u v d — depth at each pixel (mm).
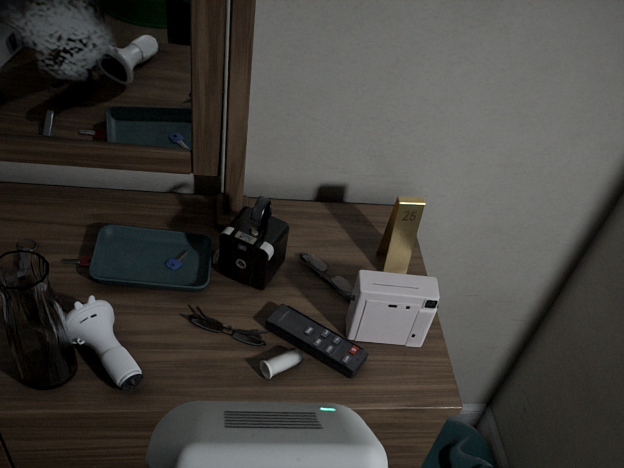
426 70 1165
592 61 1191
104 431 1039
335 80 1160
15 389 977
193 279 1152
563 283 1651
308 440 480
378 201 1379
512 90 1215
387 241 1241
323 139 1249
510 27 1124
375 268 1245
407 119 1236
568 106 1256
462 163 1329
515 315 1730
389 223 1197
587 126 1296
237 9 970
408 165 1317
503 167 1348
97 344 998
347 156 1284
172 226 1225
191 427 494
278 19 1069
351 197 1363
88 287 1110
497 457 1985
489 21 1111
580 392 1584
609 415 1476
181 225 1230
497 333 1782
